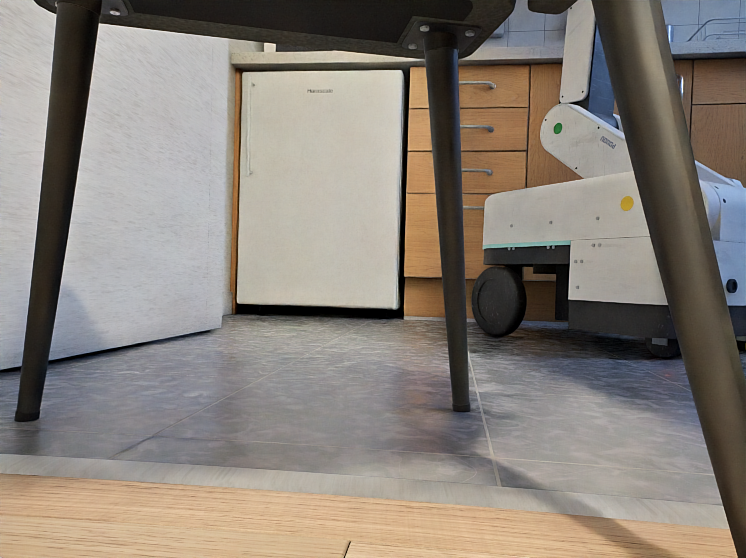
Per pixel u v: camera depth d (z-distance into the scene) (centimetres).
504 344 137.3
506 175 198.5
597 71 155.7
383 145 199.8
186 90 130.3
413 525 35.8
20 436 52.6
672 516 38.1
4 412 61.1
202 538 33.3
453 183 63.1
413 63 200.5
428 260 201.7
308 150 203.1
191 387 75.9
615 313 121.9
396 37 63.6
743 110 189.4
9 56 81.9
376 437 54.8
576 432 59.0
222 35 64.7
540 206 140.5
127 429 55.4
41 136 87.8
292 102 203.8
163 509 37.3
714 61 190.5
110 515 36.2
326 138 202.3
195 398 69.5
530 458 49.9
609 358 117.9
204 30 63.5
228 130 206.4
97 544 32.5
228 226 208.7
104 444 50.6
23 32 84.3
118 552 31.6
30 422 57.3
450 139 62.6
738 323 126.2
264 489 40.9
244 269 205.9
